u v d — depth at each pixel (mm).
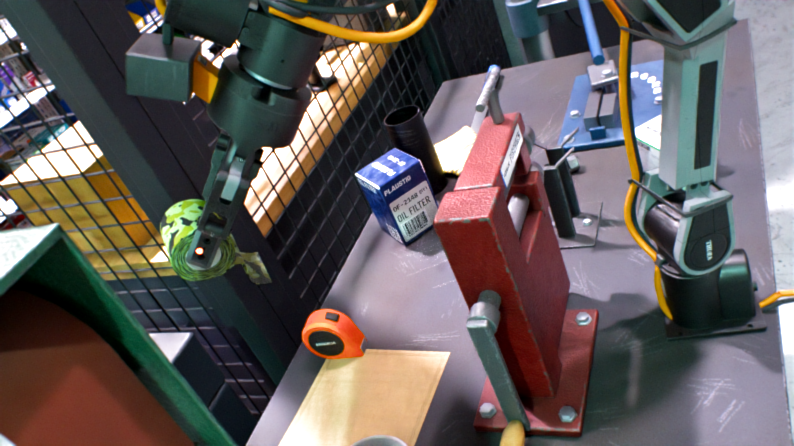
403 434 813
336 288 1096
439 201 1185
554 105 1299
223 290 1131
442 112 1454
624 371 769
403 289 1030
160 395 321
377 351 943
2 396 256
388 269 1084
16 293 283
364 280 1085
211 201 531
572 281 911
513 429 707
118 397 293
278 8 483
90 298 283
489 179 667
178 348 1056
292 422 897
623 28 643
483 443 763
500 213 642
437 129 1401
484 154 708
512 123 737
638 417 718
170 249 588
